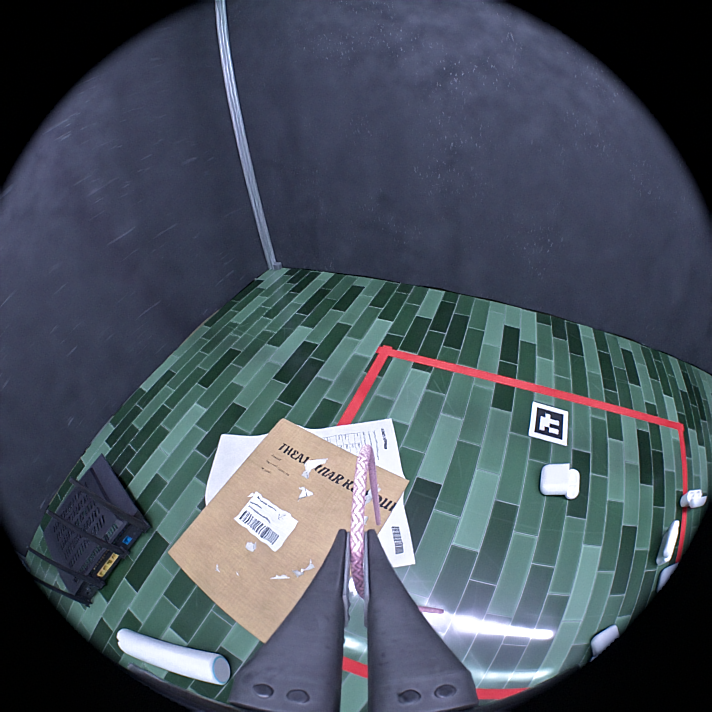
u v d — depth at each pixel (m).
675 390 0.358
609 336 0.500
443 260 0.628
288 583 0.279
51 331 0.342
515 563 0.261
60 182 0.265
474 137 0.411
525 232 0.488
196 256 0.621
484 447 0.385
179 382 0.550
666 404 0.346
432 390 0.471
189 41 0.307
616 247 0.392
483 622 0.217
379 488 0.358
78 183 0.302
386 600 0.066
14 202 0.183
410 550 0.300
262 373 0.542
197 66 0.379
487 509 0.321
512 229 0.501
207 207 0.599
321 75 0.422
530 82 0.279
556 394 0.425
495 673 0.157
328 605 0.064
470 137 0.415
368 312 0.639
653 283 0.380
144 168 0.419
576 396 0.414
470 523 0.312
